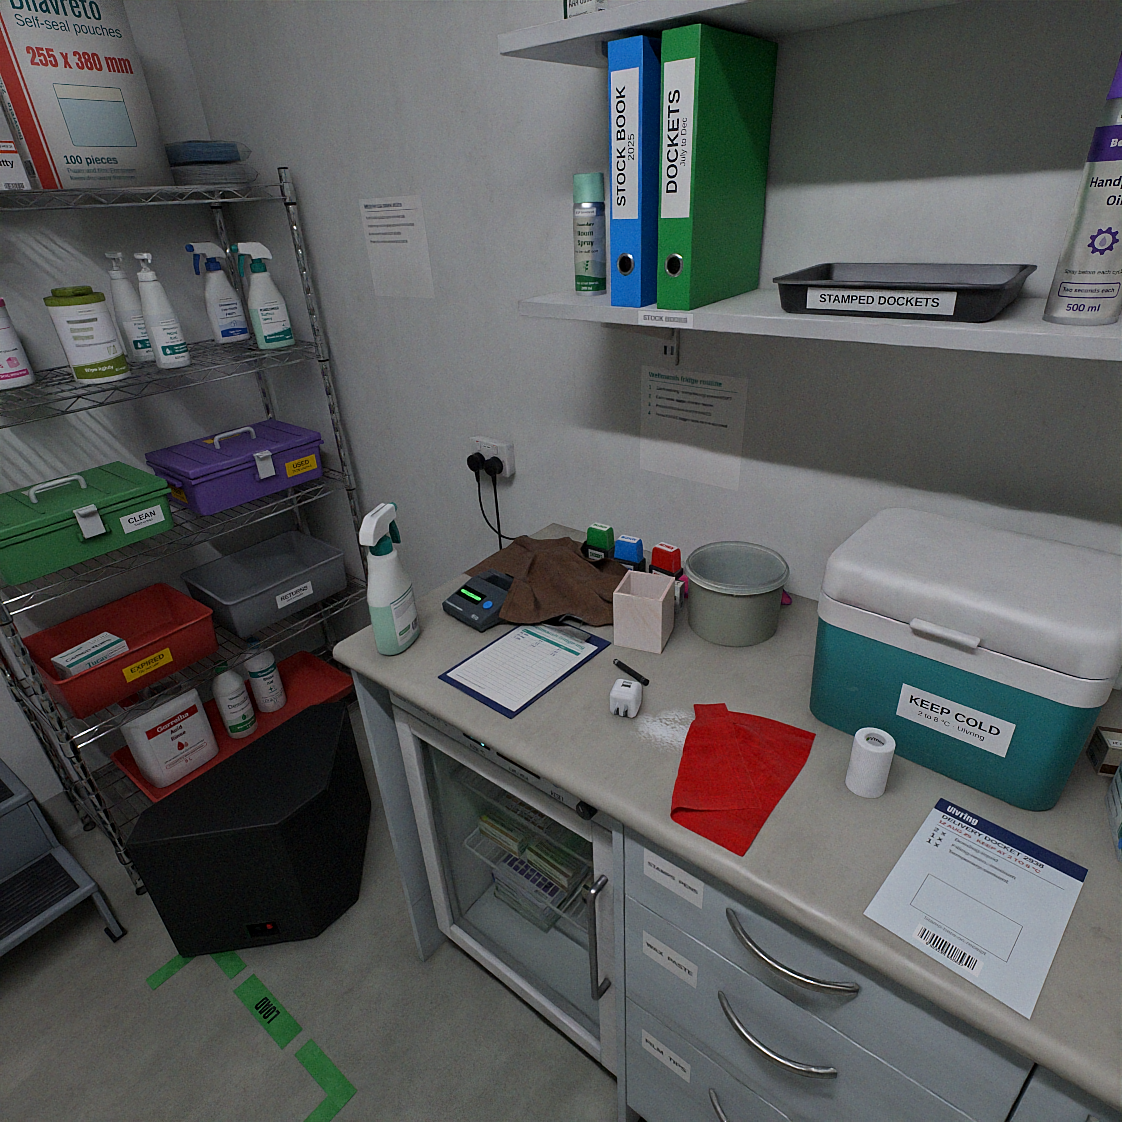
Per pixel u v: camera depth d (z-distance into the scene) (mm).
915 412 1018
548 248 1300
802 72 937
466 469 1708
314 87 1510
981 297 734
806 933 762
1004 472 977
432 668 1123
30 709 1813
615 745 948
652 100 867
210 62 1693
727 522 1296
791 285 844
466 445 1672
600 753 936
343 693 2220
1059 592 768
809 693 1023
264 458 1790
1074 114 792
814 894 738
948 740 846
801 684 1042
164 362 1585
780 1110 933
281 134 1638
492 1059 1431
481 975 1583
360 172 1526
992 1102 692
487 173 1319
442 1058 1437
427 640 1194
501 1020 1496
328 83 1480
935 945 683
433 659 1145
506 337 1454
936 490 1043
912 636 819
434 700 1056
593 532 1378
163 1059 1466
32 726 1828
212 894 1566
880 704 889
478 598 1241
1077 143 799
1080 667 714
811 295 836
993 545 870
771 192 1020
